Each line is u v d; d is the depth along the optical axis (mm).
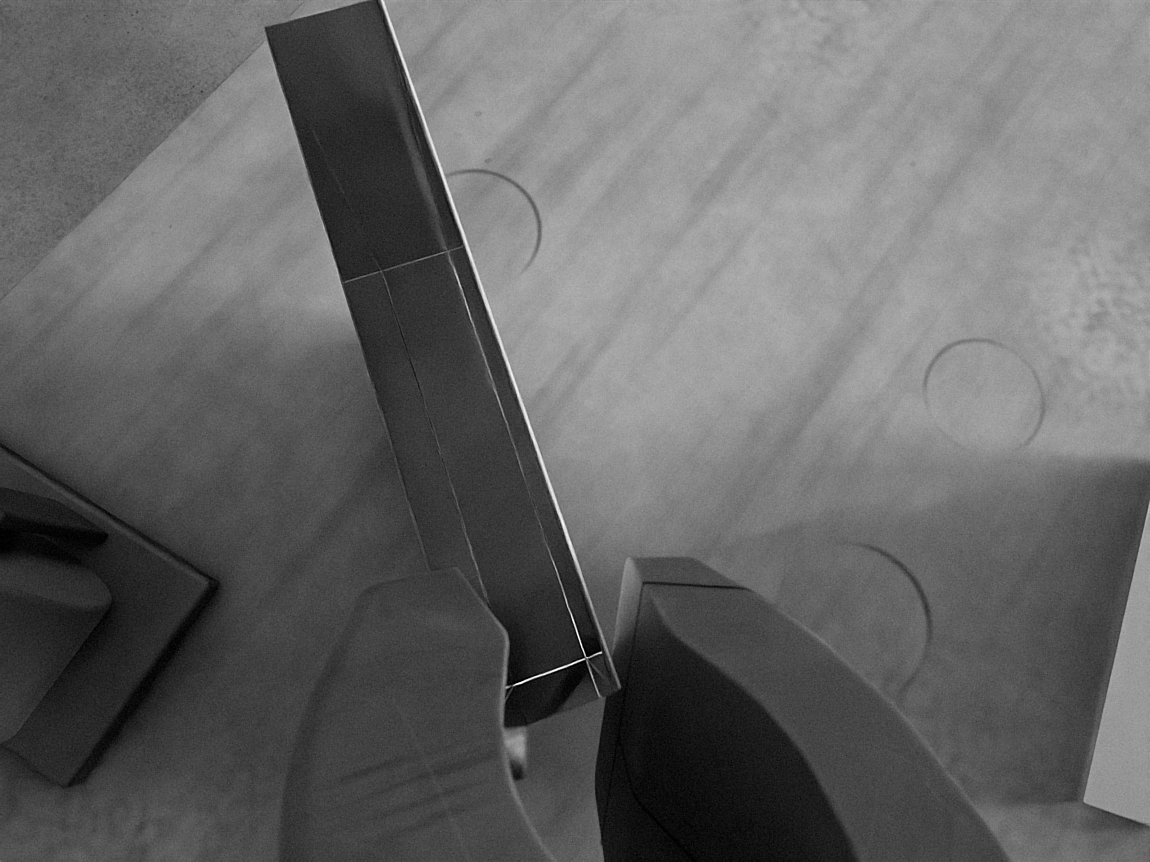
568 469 363
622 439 367
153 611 330
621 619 151
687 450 367
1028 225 400
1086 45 426
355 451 361
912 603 354
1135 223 402
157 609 331
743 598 132
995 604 355
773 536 359
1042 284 393
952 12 429
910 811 91
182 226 384
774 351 380
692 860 126
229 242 383
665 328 380
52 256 378
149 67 1261
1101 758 335
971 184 404
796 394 375
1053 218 401
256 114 400
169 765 328
